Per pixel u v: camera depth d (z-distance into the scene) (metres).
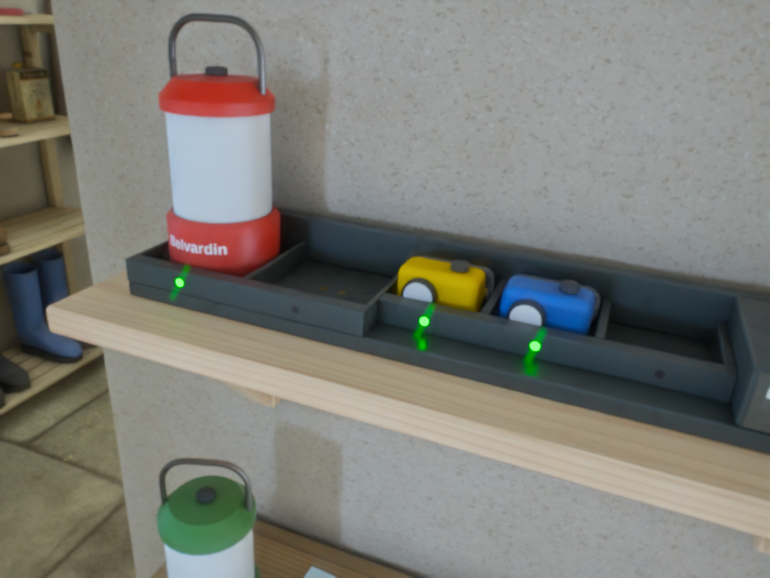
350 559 0.666
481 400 0.377
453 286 0.425
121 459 0.783
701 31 0.394
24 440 2.053
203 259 0.463
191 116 0.428
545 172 0.461
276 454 0.675
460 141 0.476
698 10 0.391
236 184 0.450
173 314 0.459
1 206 2.235
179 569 0.522
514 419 0.361
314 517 0.688
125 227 0.637
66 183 2.477
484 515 0.598
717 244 0.435
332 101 0.502
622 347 0.382
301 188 0.542
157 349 0.431
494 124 0.462
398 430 0.377
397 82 0.477
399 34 0.464
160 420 0.726
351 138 0.507
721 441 0.349
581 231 0.467
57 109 2.369
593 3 0.410
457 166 0.484
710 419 0.349
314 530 0.696
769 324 0.375
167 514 0.519
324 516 0.682
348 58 0.485
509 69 0.444
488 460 0.573
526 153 0.461
